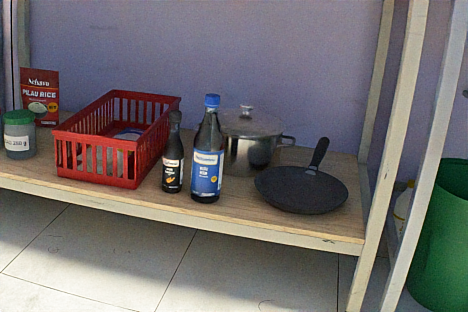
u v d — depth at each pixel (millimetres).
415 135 1385
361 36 1317
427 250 1062
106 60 1504
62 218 1353
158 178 1153
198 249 1278
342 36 1329
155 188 1104
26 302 1006
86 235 1286
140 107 1539
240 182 1170
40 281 1082
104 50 1493
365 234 980
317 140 1456
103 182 1092
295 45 1367
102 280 1116
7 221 1302
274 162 1222
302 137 1463
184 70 1464
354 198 1138
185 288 1121
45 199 1442
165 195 1077
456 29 761
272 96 1436
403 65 827
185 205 1043
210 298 1095
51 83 1351
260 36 1379
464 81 1294
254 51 1398
